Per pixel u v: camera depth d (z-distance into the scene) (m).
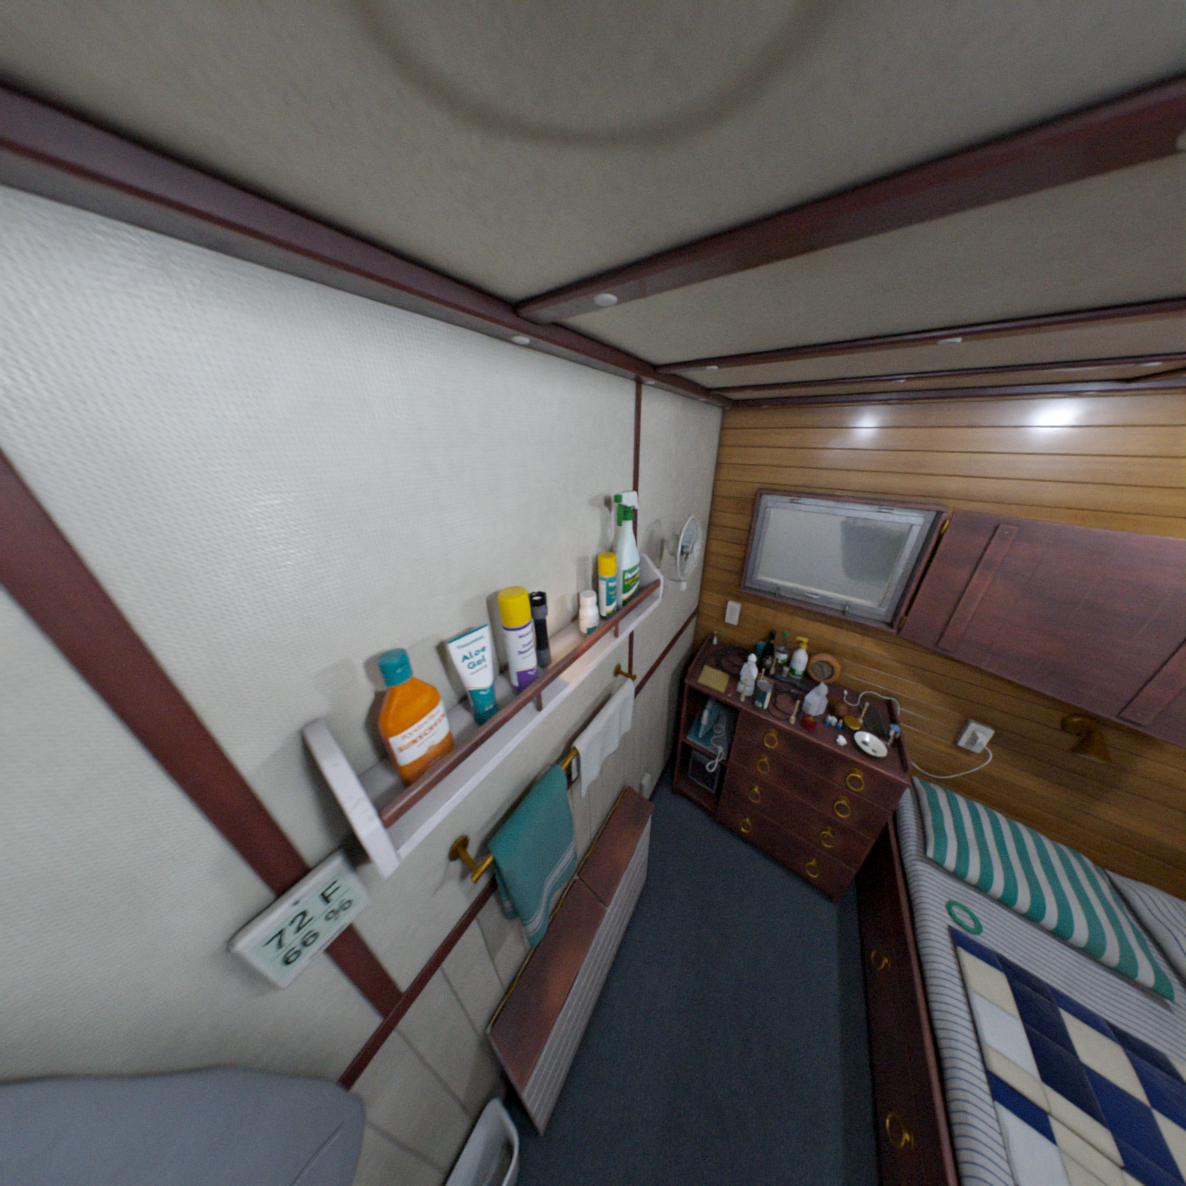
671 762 2.104
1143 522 0.883
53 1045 0.249
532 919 0.683
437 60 0.138
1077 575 0.871
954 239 0.256
